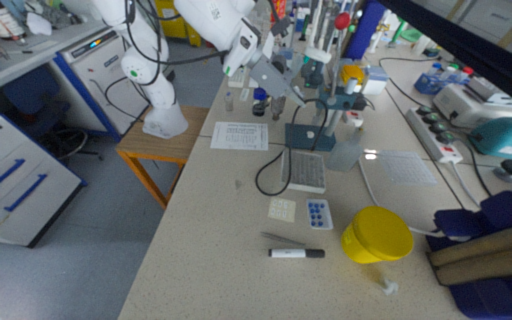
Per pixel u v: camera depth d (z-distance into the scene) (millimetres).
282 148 666
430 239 462
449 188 580
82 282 1141
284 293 395
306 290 400
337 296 395
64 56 1292
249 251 446
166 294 388
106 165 1707
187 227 477
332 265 432
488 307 323
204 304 380
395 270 430
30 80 1159
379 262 439
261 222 492
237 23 359
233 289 397
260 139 691
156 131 918
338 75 974
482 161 656
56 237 1300
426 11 419
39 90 1216
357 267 431
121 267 1198
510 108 710
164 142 885
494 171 623
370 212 390
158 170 1690
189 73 2865
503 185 593
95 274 1169
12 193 1060
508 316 299
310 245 459
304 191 556
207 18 351
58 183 1297
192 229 474
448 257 402
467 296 372
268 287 401
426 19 416
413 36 1460
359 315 376
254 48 388
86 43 1396
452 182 594
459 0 357
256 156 638
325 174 598
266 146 669
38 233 1273
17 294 1094
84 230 1336
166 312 370
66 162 1587
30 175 1134
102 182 1592
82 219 1386
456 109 757
